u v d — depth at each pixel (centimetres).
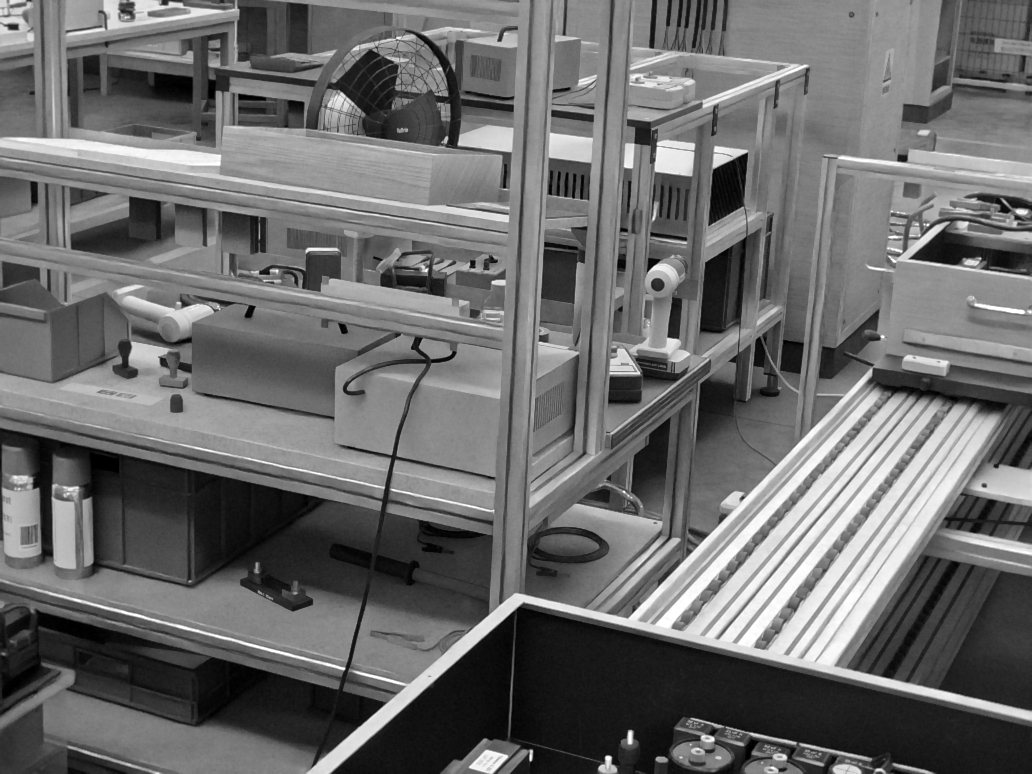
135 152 297.2
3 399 305.2
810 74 566.3
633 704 191.2
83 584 312.9
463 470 277.1
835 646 237.4
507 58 440.1
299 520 344.6
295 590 307.9
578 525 349.1
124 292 337.7
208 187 279.8
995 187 343.4
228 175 286.0
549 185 502.2
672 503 348.3
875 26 561.6
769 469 506.9
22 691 275.7
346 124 427.5
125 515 315.1
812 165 573.3
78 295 638.5
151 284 287.6
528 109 254.7
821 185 356.1
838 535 271.9
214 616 303.6
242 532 327.2
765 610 244.9
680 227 484.3
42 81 322.7
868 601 251.3
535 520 277.3
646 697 190.4
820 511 280.3
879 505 284.3
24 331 307.8
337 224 271.2
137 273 289.2
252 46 1047.0
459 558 331.4
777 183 579.4
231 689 335.1
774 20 566.6
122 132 741.1
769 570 257.7
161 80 1076.3
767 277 557.4
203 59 943.8
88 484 311.2
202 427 292.0
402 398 278.4
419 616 307.5
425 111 435.7
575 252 469.0
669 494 347.1
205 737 322.4
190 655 348.5
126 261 290.8
